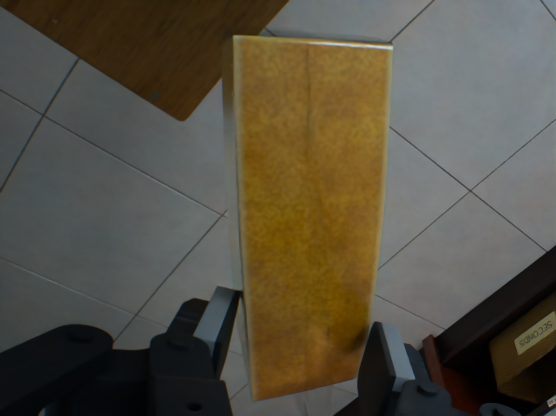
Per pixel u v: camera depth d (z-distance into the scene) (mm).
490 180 1442
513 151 1400
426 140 1293
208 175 1160
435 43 1133
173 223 1209
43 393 74
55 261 1155
